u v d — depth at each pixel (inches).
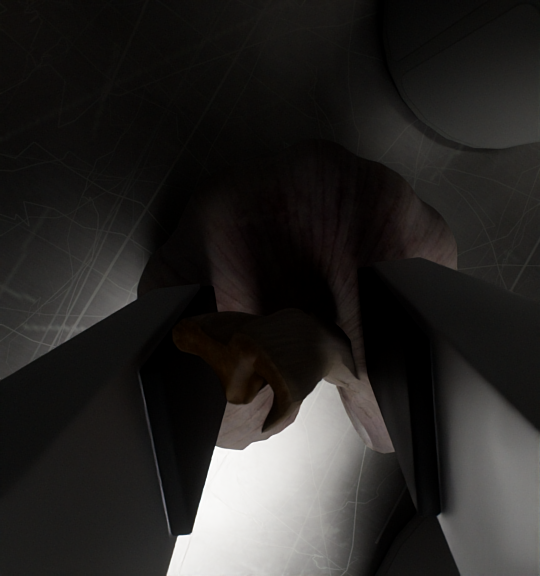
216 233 3.10
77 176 4.15
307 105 4.32
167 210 4.29
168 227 4.31
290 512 4.84
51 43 3.99
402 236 3.10
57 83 4.03
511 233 4.74
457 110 3.83
